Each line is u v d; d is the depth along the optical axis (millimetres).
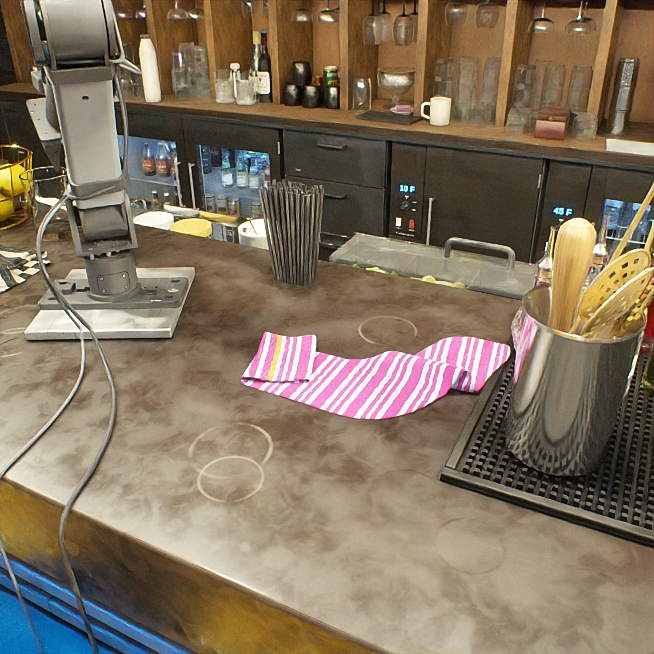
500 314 859
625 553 514
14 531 638
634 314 494
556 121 2328
